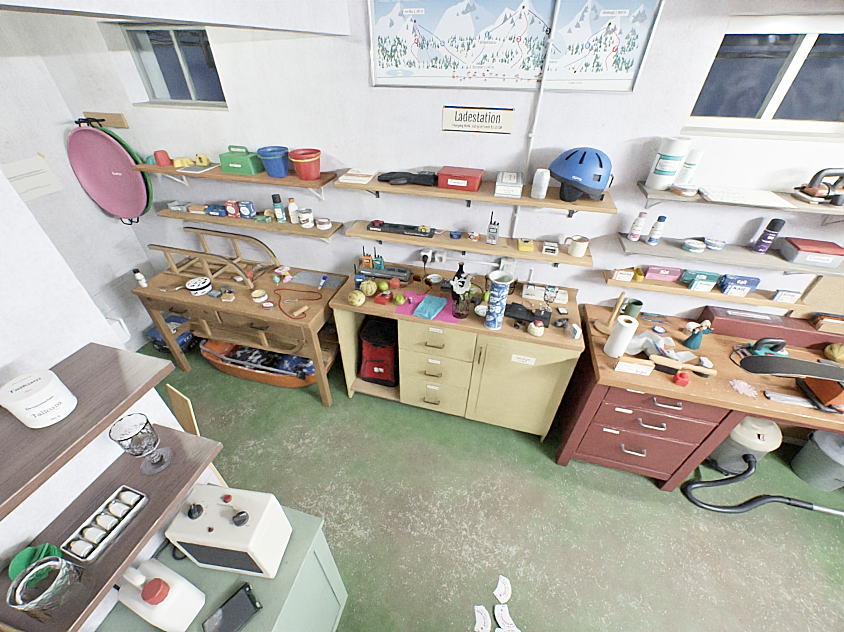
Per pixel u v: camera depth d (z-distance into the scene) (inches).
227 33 67.97
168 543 40.52
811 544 71.52
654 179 59.71
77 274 96.14
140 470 32.83
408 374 86.67
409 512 76.03
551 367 72.86
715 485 78.37
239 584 37.65
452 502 77.76
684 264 70.77
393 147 72.41
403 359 83.87
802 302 65.86
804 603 63.85
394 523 74.24
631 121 59.28
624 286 71.12
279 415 95.99
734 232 65.01
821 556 69.83
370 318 103.06
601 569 67.86
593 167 56.97
